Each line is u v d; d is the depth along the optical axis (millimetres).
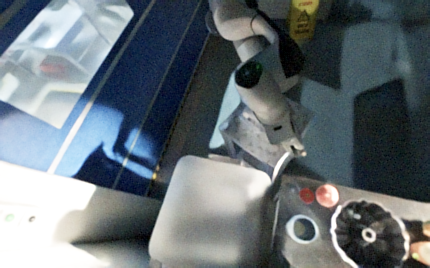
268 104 448
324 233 822
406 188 1530
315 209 868
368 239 708
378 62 2081
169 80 1946
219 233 829
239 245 797
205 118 2177
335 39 2326
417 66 1974
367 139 1756
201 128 2131
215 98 2270
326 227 830
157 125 1874
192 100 2321
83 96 1090
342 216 831
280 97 460
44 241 836
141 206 1520
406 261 726
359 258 753
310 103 2020
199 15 2331
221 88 2318
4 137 774
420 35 2132
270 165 1007
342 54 2213
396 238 729
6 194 681
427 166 1567
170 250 837
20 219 684
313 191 901
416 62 1996
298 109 1111
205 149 2014
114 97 1314
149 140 1789
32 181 759
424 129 1696
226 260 781
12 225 661
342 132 1828
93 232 1099
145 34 1497
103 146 1290
